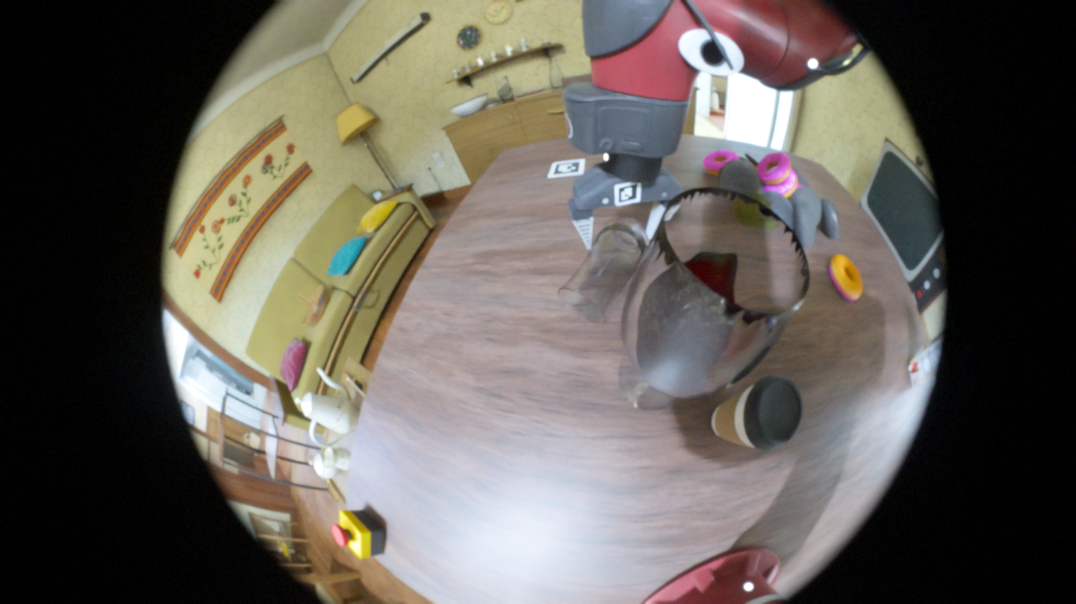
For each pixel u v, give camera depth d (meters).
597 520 0.146
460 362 0.303
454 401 0.267
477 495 0.182
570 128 0.153
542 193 0.523
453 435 0.237
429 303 0.391
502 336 0.315
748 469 0.126
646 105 0.113
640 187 0.204
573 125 0.146
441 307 0.377
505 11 0.736
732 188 0.343
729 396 0.189
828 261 0.218
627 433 0.203
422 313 0.380
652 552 0.101
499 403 0.256
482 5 0.679
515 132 1.247
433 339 0.339
